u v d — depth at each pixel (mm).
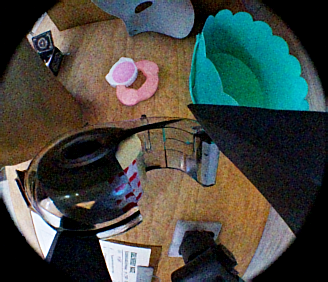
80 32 252
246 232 252
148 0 195
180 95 257
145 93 239
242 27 178
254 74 267
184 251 192
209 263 117
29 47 71
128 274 226
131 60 240
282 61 180
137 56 256
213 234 222
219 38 214
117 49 255
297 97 169
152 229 242
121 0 183
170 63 259
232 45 233
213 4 204
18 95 68
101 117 247
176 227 237
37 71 92
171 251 226
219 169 254
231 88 260
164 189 247
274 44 169
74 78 247
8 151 69
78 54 250
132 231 239
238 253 248
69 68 247
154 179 247
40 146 124
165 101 255
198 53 166
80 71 248
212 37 205
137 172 62
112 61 253
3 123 54
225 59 264
